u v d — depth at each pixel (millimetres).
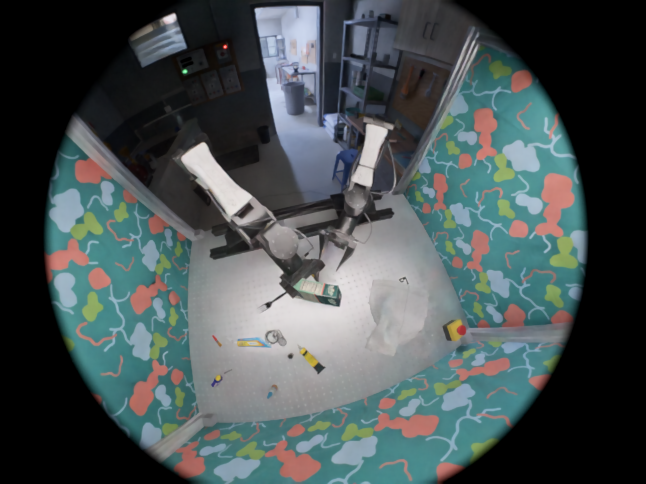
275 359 473
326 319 543
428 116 1054
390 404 323
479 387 214
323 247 466
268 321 537
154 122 1567
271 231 272
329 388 426
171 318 434
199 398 376
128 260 319
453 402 220
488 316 398
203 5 689
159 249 463
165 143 1369
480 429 119
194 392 381
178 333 441
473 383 239
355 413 334
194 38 959
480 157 351
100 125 900
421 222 736
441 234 616
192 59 1125
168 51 948
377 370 450
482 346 360
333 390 423
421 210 716
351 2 995
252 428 319
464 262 508
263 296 581
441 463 100
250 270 629
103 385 133
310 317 547
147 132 1620
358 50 1419
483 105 272
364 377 441
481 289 433
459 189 471
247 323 530
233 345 488
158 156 1311
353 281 609
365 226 726
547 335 174
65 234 144
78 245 174
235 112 2046
